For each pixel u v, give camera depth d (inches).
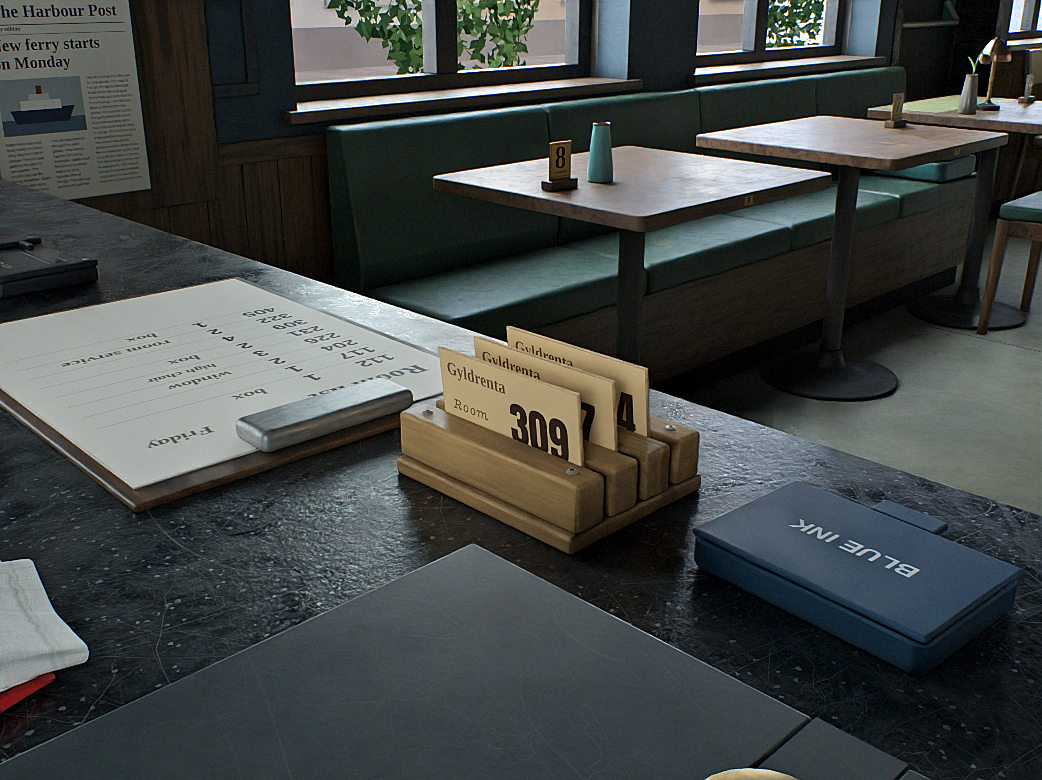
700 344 123.90
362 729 8.96
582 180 93.93
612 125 124.60
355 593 15.95
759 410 122.79
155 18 87.29
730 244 122.12
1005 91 209.54
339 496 18.94
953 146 114.03
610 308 110.48
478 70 122.49
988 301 147.38
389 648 10.04
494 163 112.44
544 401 17.50
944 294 168.42
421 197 106.15
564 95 122.07
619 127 125.47
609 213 81.88
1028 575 16.49
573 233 122.28
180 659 14.39
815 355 132.36
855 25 171.99
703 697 9.37
